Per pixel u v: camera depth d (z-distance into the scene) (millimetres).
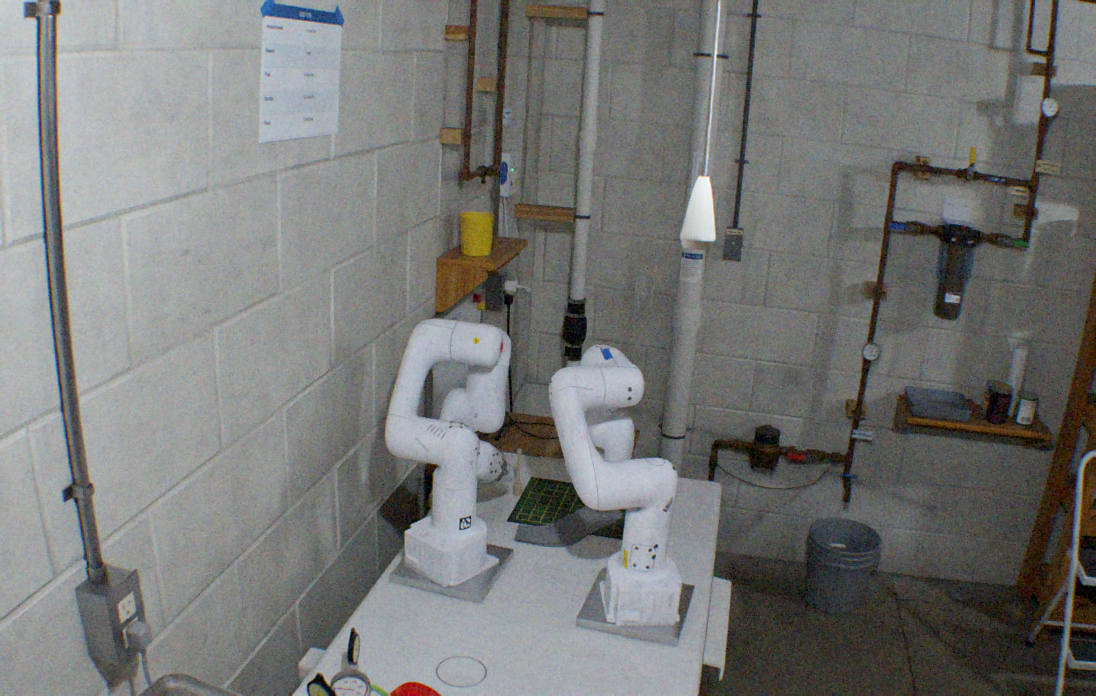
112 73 959
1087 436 2998
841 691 2642
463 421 1757
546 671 1413
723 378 3259
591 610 1557
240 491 1400
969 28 2708
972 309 2976
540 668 1419
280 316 1473
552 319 3341
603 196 3168
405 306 2059
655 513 1494
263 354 1430
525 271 3206
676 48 2956
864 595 3181
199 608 1298
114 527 1073
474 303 2569
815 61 2864
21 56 811
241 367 1364
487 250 2269
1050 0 2608
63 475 966
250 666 1477
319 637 1770
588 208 2897
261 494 1472
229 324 1315
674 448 3279
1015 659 2771
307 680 1343
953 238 2792
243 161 1288
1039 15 2633
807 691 2645
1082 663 2382
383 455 2031
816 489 3301
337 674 1269
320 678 1207
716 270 3151
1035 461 3072
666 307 3231
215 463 1316
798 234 3048
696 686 1394
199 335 1240
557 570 1712
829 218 3007
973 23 2698
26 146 841
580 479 1468
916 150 2870
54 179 866
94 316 997
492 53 2468
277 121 1364
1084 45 2622
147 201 1071
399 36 1796
